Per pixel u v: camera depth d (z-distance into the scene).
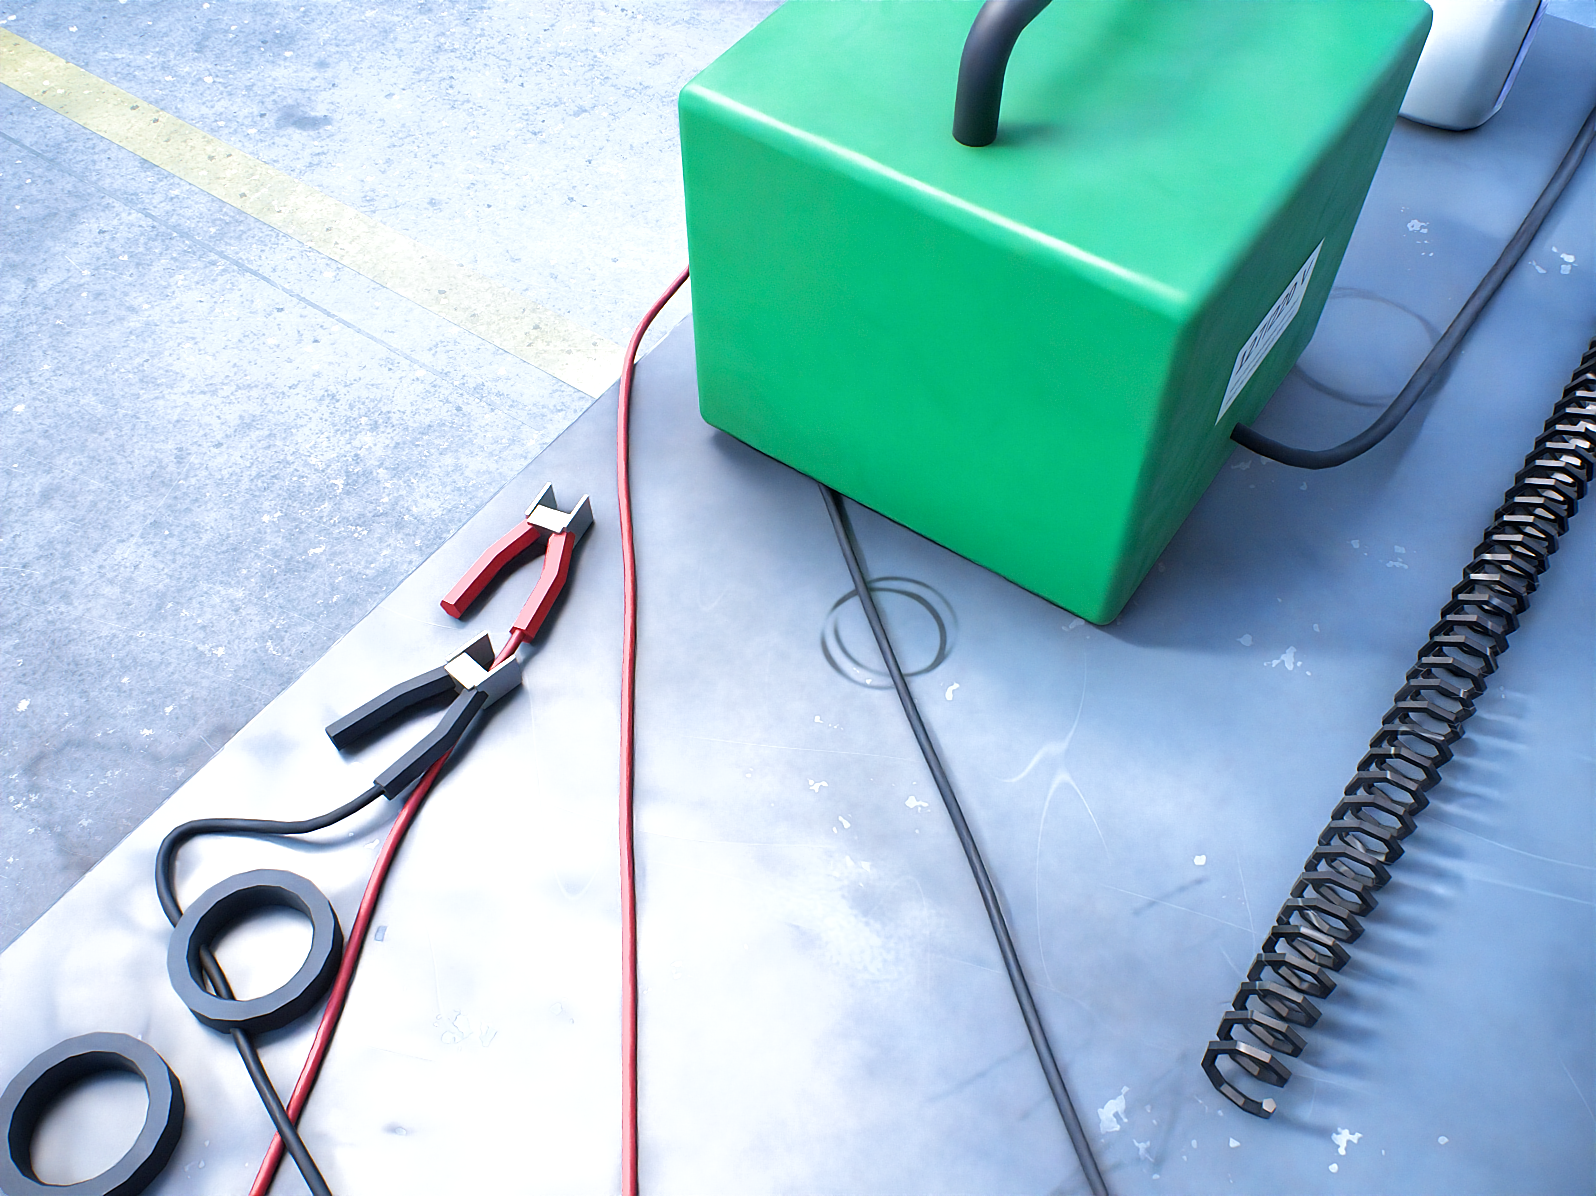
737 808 0.439
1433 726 0.456
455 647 0.473
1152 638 0.475
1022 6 0.379
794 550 0.496
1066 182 0.391
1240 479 0.515
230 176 1.885
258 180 1.880
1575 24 0.675
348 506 1.565
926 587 0.487
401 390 1.666
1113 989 0.406
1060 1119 0.385
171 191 1.868
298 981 0.396
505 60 2.036
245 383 1.671
